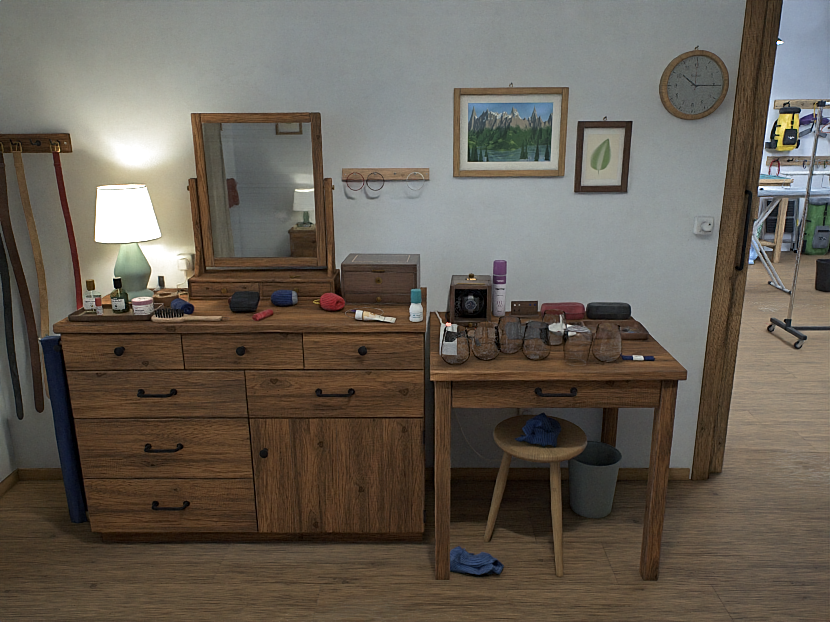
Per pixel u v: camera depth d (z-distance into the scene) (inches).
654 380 81.23
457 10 94.14
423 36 95.11
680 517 102.77
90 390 89.16
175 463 91.97
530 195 101.01
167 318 86.87
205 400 89.37
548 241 102.89
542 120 97.70
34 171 100.89
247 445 91.10
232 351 87.44
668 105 95.86
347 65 96.28
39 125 99.06
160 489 93.09
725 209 100.71
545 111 97.34
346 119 98.32
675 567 91.40
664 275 104.13
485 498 108.18
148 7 94.51
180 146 99.64
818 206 288.76
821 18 278.82
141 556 94.46
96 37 95.66
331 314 89.99
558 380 81.37
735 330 108.07
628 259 103.51
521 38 95.04
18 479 114.18
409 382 88.34
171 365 88.06
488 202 101.37
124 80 97.20
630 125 97.33
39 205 102.28
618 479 113.31
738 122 97.29
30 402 111.19
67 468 94.40
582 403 82.15
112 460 91.95
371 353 87.29
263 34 95.29
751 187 101.88
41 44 96.01
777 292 233.29
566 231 102.43
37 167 100.73
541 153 98.99
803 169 295.49
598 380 80.44
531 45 95.28
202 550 95.65
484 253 103.51
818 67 284.00
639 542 96.80
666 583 88.28
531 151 98.93
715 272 103.46
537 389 81.56
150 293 98.93
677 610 83.46
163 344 87.28
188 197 101.68
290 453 91.36
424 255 103.70
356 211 101.97
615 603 84.71
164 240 103.52
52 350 89.94
